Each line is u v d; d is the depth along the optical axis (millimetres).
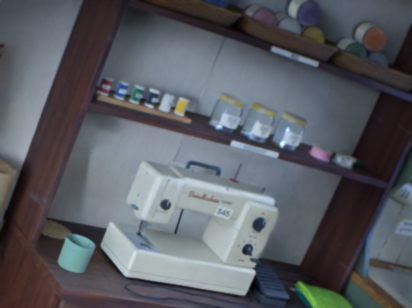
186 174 2524
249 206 2587
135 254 2505
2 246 2675
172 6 2356
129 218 2855
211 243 2706
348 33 2806
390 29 2855
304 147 2887
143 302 2456
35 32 2453
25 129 2584
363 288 3009
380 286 3028
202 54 2665
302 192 3049
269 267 2844
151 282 2587
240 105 2609
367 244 3056
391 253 3301
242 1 2624
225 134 2628
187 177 2504
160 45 2603
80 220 2795
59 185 2711
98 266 2554
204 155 2840
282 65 2780
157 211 2497
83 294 2374
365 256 3053
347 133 2996
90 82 2358
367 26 2682
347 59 2639
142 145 2745
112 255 2593
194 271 2605
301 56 2541
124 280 2532
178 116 2556
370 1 2777
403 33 2880
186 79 2687
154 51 2606
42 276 2448
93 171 2729
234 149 2868
